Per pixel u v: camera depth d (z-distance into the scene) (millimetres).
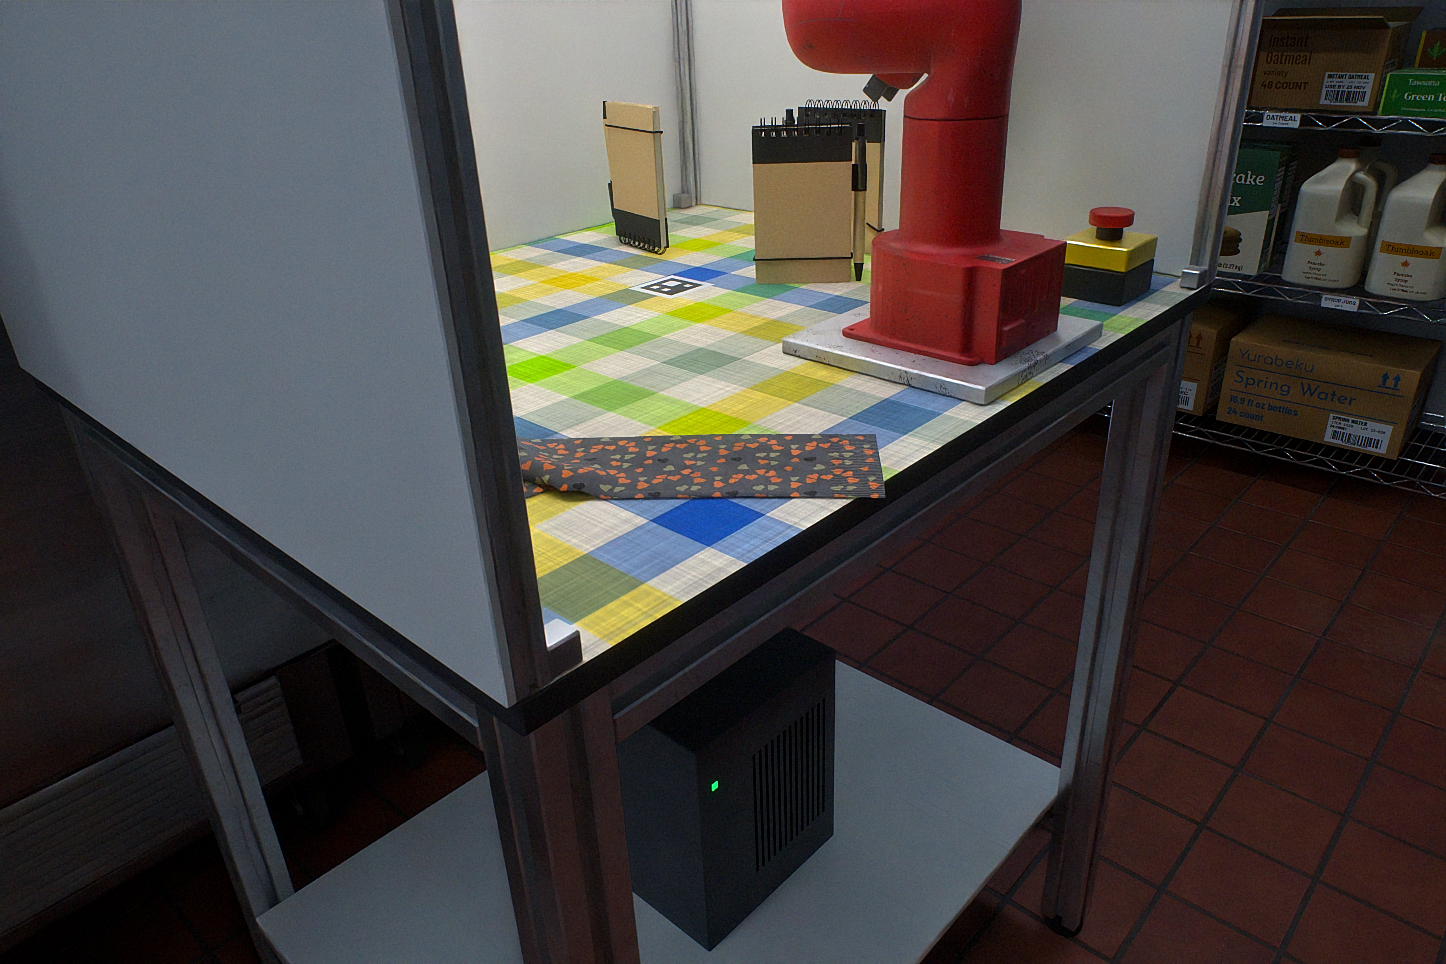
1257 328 2514
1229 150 931
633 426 727
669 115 1375
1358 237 2172
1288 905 1414
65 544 1125
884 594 2160
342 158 373
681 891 1100
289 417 500
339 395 450
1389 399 2271
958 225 773
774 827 1134
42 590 1121
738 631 583
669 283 1067
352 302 409
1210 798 1600
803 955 1100
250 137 419
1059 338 820
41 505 1097
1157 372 1010
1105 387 897
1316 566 2196
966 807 1285
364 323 408
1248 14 881
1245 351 2440
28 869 1249
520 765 497
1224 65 908
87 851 1297
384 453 439
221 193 460
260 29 381
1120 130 1009
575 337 916
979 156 752
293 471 523
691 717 1029
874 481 629
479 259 371
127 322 629
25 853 1245
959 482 742
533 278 1107
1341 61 2098
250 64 396
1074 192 1064
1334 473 2586
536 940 571
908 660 1950
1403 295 2135
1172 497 2503
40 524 1101
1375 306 2554
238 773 1104
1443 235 2088
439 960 1111
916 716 1446
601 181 1320
